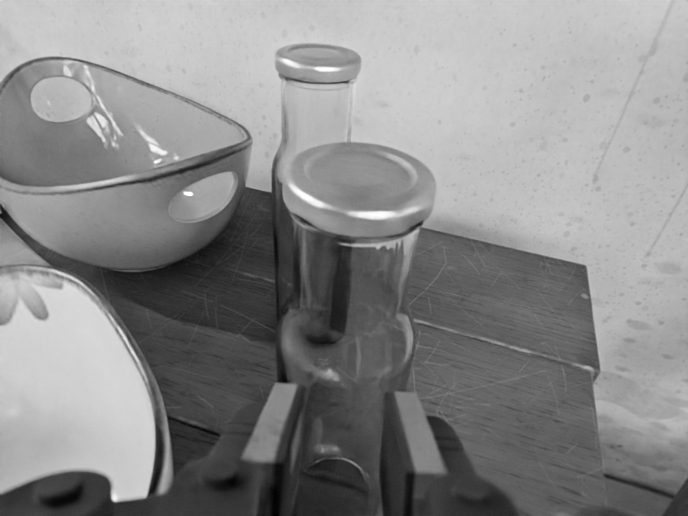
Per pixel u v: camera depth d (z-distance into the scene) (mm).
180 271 393
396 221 121
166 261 351
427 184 131
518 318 375
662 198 472
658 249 503
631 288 538
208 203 440
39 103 667
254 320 353
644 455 682
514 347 350
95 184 275
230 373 313
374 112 517
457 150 511
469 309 379
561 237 530
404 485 71
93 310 224
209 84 562
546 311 384
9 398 259
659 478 698
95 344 238
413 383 316
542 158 487
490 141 494
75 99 642
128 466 237
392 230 123
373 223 120
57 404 259
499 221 543
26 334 251
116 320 207
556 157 482
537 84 449
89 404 254
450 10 437
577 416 304
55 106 660
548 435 291
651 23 395
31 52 620
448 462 82
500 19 428
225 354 325
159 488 153
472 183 527
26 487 58
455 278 411
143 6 532
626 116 441
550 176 495
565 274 426
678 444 649
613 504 754
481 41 443
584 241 524
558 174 491
